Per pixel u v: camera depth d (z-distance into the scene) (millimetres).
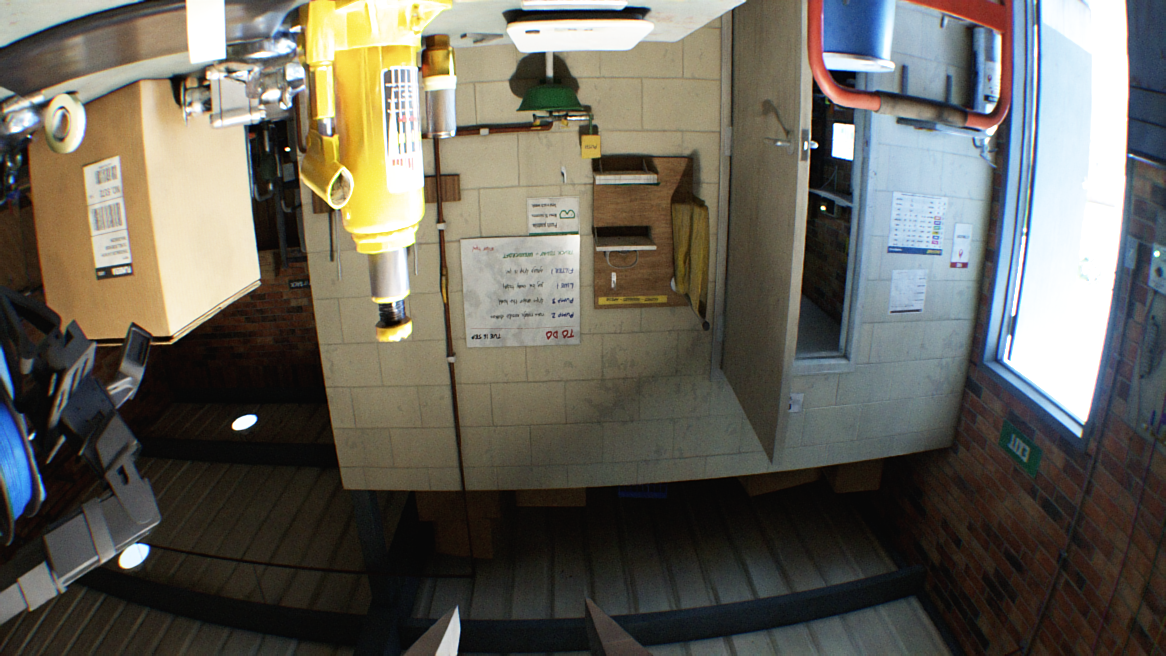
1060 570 1912
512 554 4002
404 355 2653
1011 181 2365
